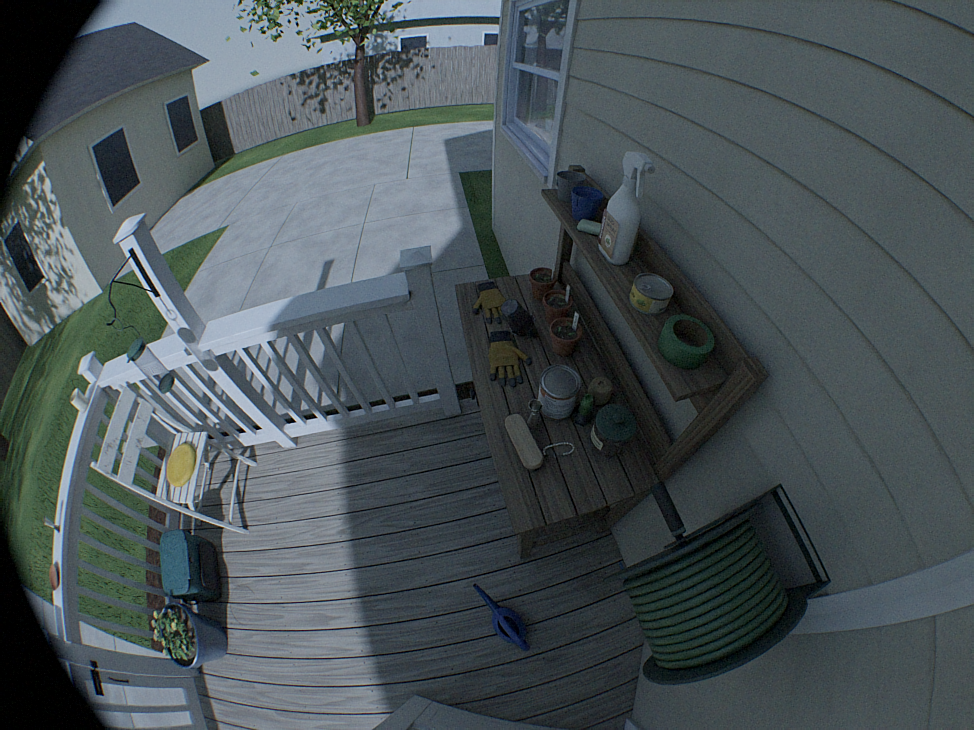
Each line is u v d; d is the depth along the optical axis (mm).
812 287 444
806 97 332
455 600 1236
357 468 1540
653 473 886
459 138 5134
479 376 1015
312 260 2562
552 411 917
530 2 1167
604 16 686
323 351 1964
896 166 255
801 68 314
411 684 941
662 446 866
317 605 1058
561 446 907
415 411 1720
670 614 419
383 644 1033
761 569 429
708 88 502
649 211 810
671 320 610
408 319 2241
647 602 459
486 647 1121
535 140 1654
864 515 379
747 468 650
